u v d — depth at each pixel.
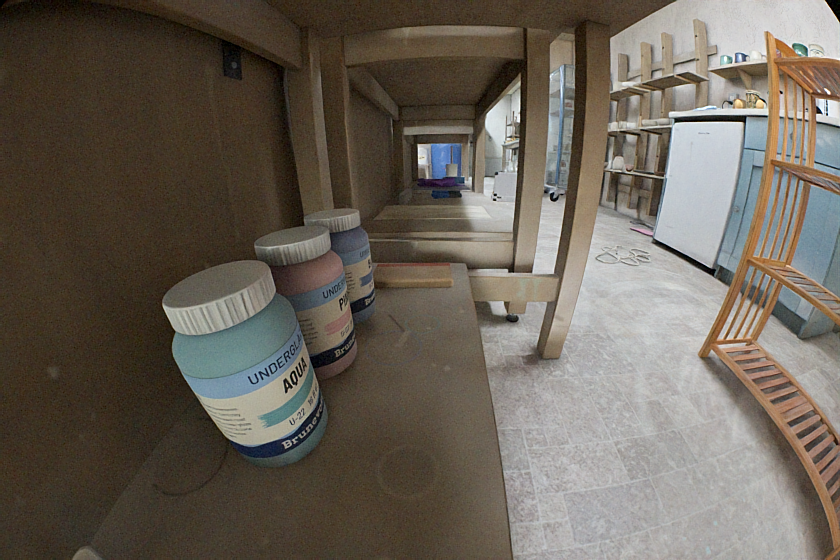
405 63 0.689
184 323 0.122
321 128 0.453
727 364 0.443
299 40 0.347
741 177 0.735
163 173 0.218
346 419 0.231
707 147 0.912
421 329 0.359
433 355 0.310
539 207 0.605
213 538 0.122
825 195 0.300
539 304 0.858
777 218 0.572
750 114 0.574
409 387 0.266
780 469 0.198
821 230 0.349
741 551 0.133
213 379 0.130
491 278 0.548
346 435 0.215
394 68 0.729
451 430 0.218
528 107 0.502
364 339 0.342
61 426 0.102
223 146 0.303
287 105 0.442
